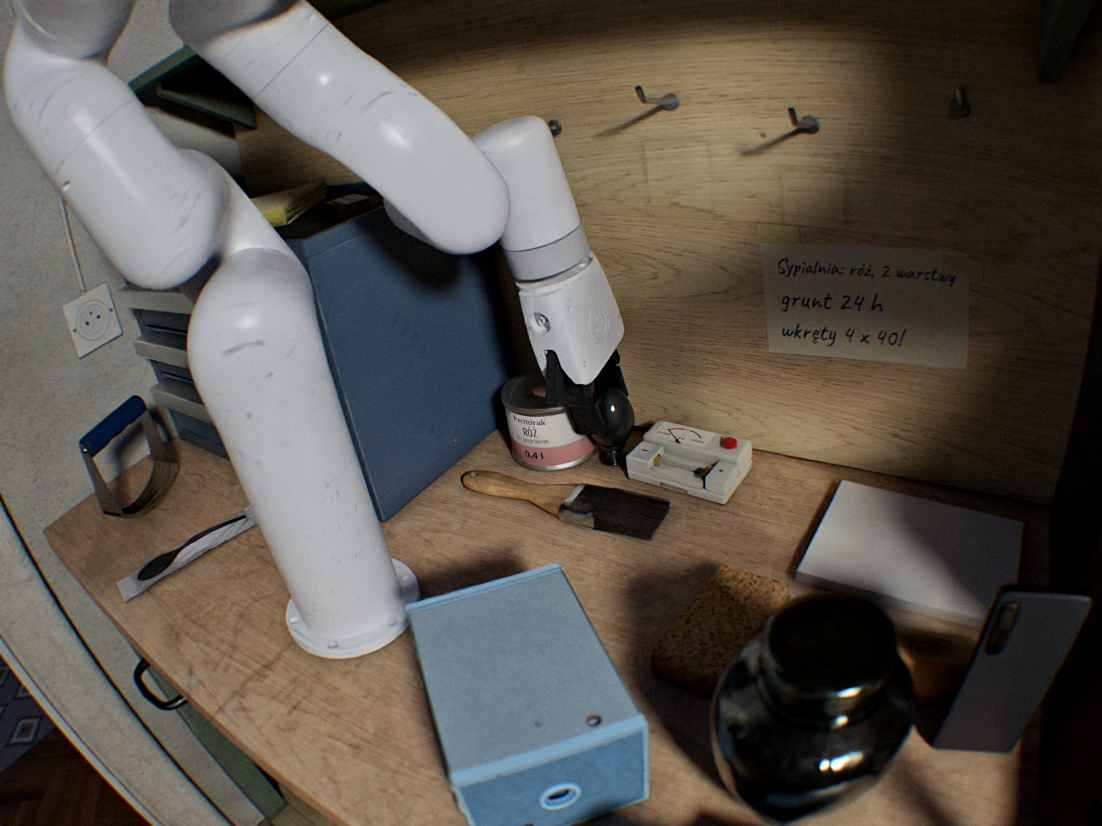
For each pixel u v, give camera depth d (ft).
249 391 1.428
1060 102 1.238
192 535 2.400
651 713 1.501
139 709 3.166
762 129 1.813
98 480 2.355
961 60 1.354
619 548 2.040
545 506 2.219
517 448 2.488
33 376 2.535
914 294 1.777
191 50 2.128
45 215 2.429
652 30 1.833
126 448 3.043
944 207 1.602
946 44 1.356
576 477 2.398
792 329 2.067
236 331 1.359
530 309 2.030
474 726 1.203
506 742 1.162
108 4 0.963
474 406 2.627
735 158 1.906
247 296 1.376
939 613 1.526
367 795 1.382
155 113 2.799
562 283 1.983
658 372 2.441
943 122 1.482
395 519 2.333
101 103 1.108
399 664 1.749
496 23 2.095
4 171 2.178
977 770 1.106
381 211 2.077
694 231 2.102
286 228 2.280
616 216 2.233
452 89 2.328
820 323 2.002
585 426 2.278
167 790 3.250
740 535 1.997
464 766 1.122
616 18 1.871
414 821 1.311
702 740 1.405
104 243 1.249
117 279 2.854
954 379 1.812
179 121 2.933
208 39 1.313
